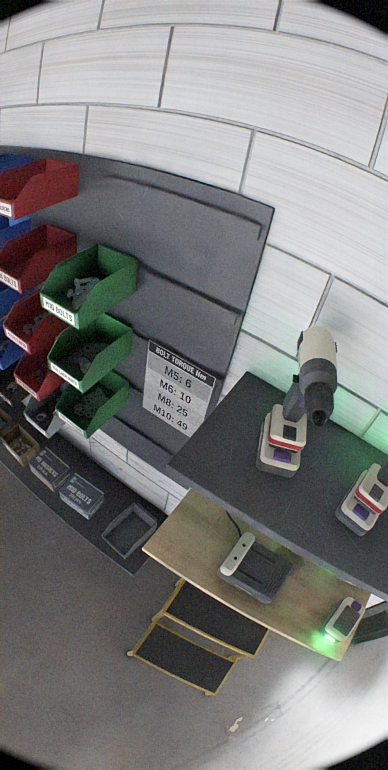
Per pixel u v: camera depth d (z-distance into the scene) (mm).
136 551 1349
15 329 978
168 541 881
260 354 766
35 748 881
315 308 632
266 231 589
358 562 528
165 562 841
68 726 1024
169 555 855
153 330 894
